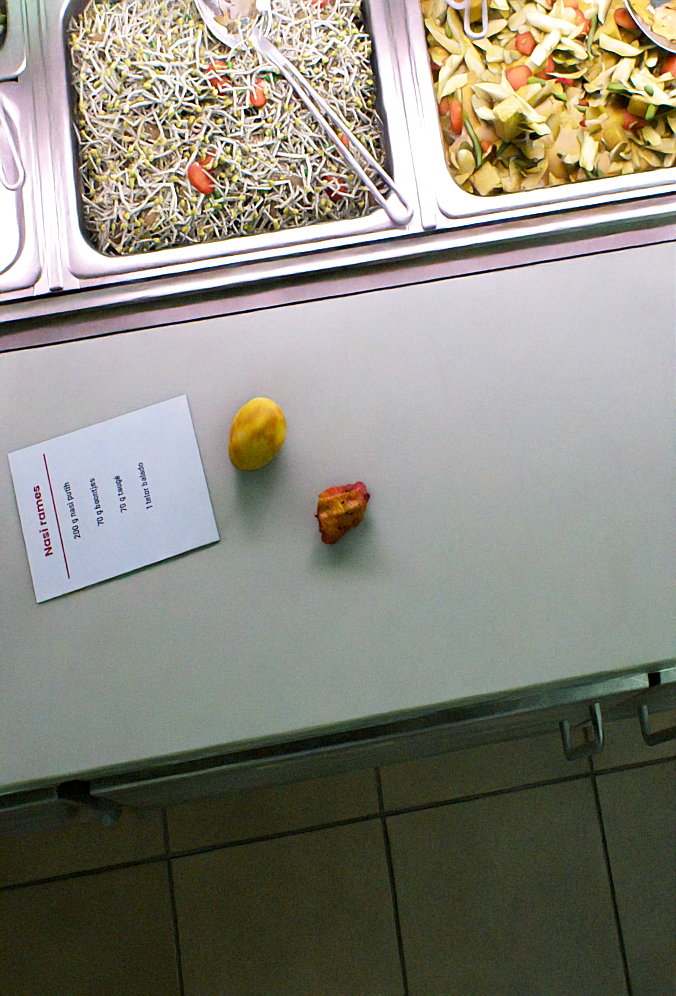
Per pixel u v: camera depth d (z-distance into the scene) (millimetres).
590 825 1672
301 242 1050
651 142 1091
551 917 1644
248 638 892
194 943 1626
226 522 911
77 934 1625
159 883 1641
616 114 1105
